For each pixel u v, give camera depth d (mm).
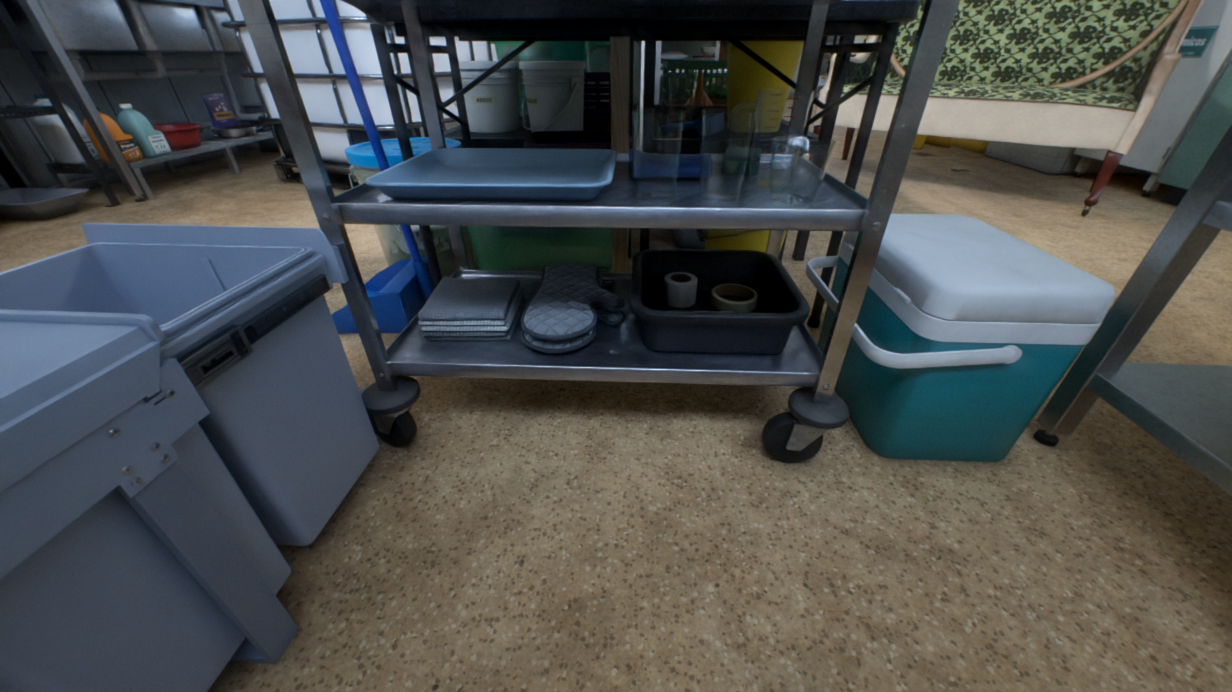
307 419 605
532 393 969
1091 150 2540
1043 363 683
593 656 545
